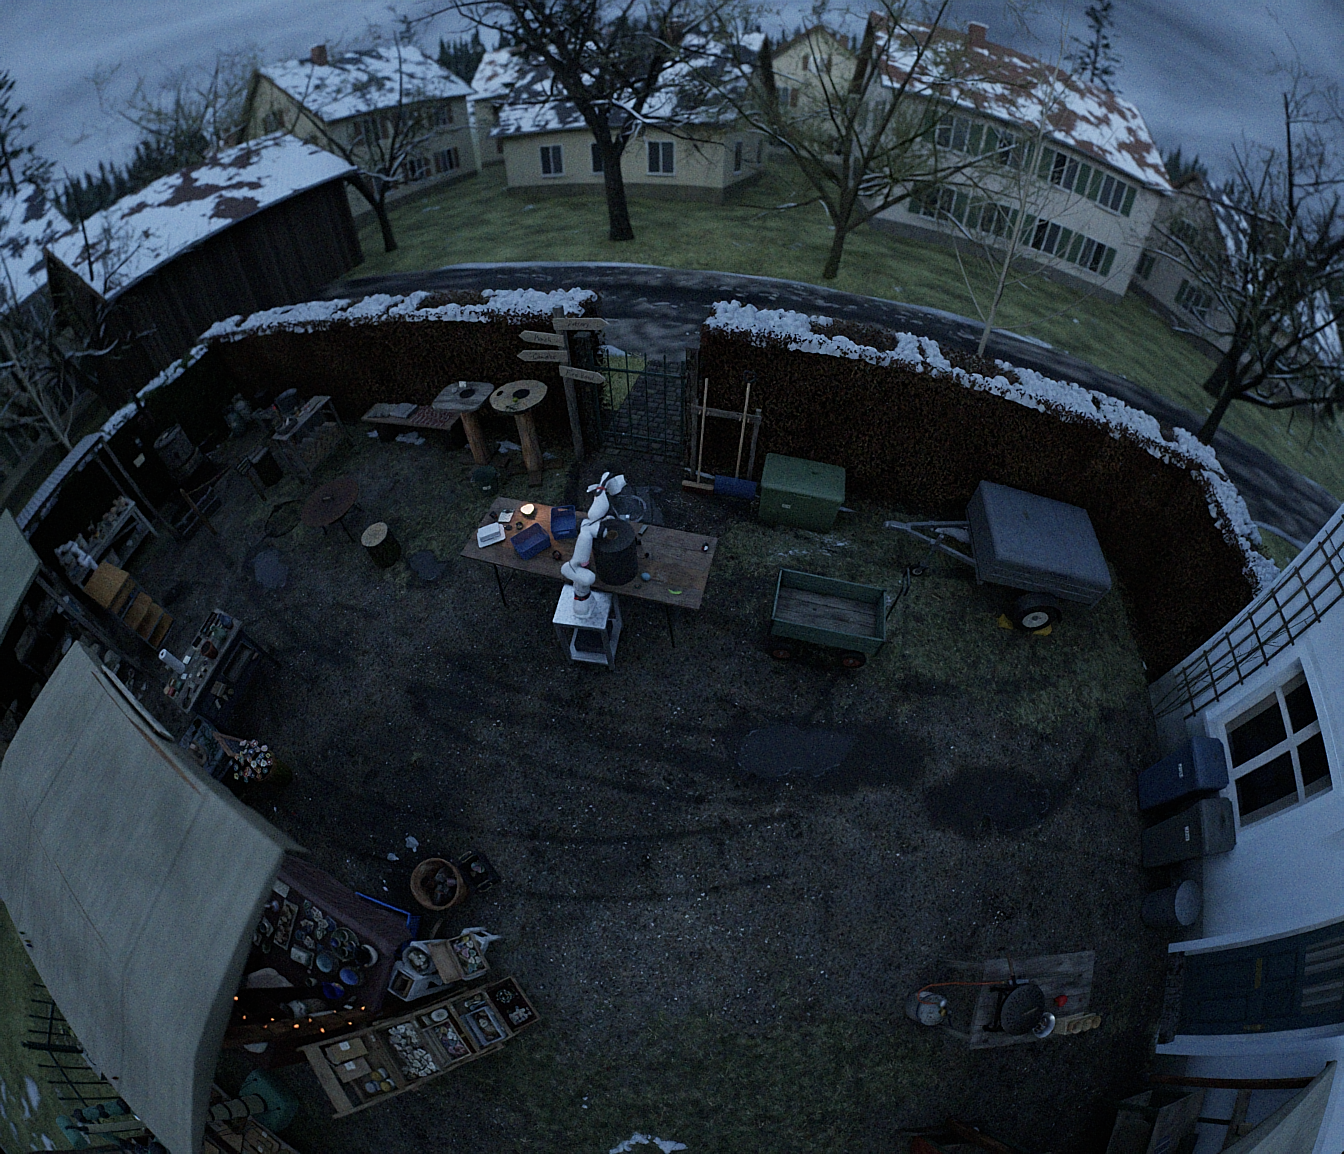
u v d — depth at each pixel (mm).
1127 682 3742
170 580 4554
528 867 3024
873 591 3964
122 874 927
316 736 3526
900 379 4189
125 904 840
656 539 3969
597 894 2924
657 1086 2009
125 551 4600
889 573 4697
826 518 4833
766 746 3640
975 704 3773
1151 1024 1552
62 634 3694
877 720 3741
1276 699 1985
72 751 1200
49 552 3421
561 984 2486
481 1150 1528
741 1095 1950
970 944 2505
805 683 3977
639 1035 2266
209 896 1017
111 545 4726
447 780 3404
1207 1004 1237
